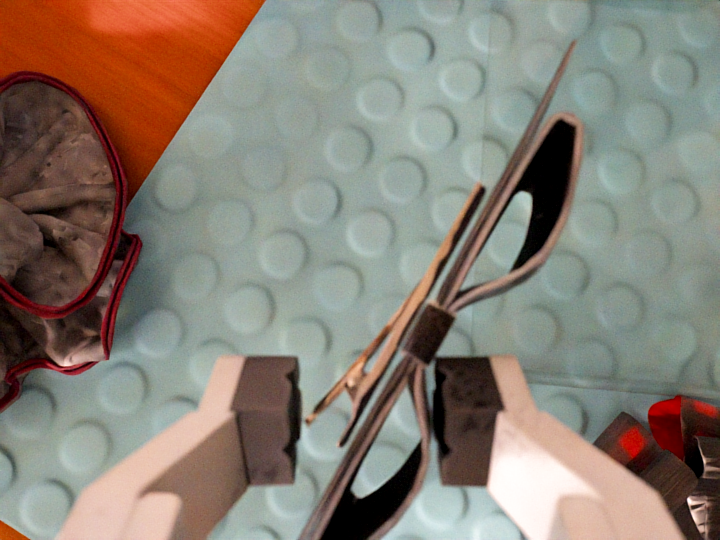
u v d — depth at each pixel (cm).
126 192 24.2
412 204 26.0
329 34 26.9
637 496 7.2
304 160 26.1
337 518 10.7
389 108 26.6
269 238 25.6
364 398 10.3
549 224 10.4
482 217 9.5
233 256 25.4
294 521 24.1
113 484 7.5
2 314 24.0
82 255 23.1
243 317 25.1
